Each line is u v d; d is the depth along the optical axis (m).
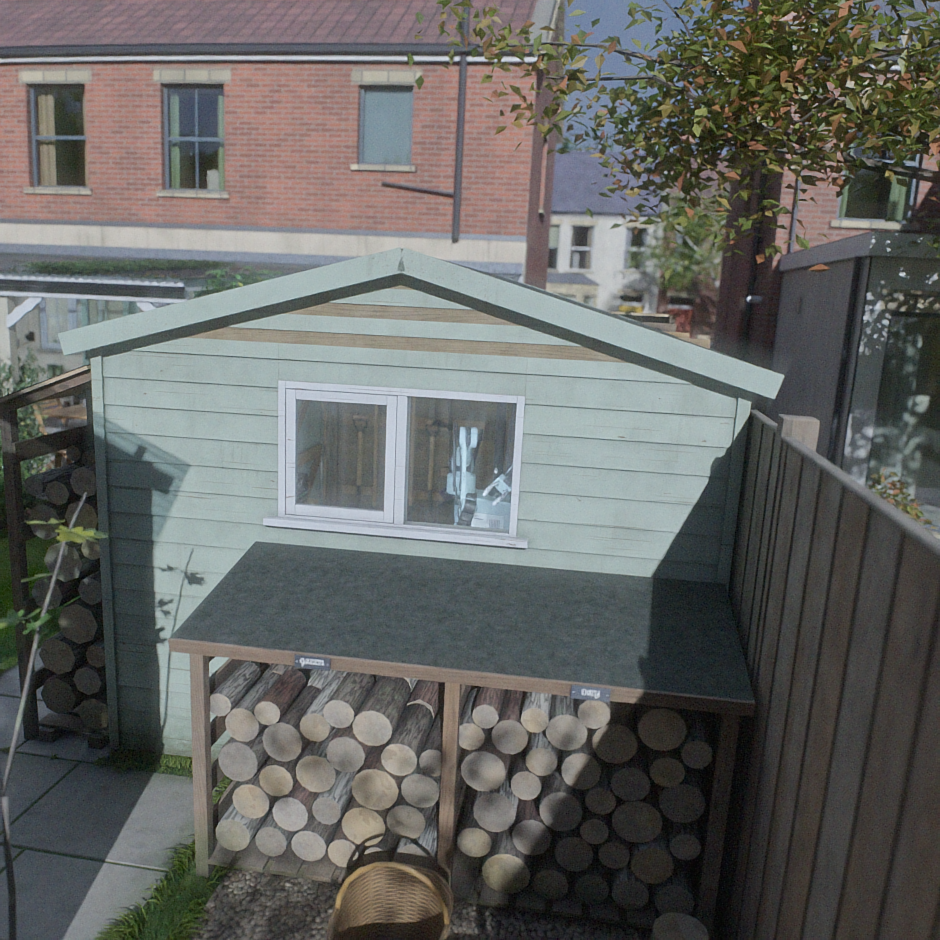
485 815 2.899
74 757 3.782
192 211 12.397
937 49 4.305
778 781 2.335
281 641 2.788
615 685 2.607
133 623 3.691
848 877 1.709
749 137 4.686
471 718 2.872
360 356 3.293
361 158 11.999
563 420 3.234
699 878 2.955
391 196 11.942
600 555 3.329
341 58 11.553
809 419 2.559
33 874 3.014
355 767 2.927
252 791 3.032
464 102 11.430
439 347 3.244
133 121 12.244
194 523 3.551
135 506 3.568
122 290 7.083
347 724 2.907
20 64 12.305
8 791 3.498
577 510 3.299
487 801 2.886
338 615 2.947
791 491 2.427
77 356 13.136
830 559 1.996
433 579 3.202
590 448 3.243
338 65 11.674
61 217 12.704
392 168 11.812
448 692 2.766
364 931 2.757
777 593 2.498
